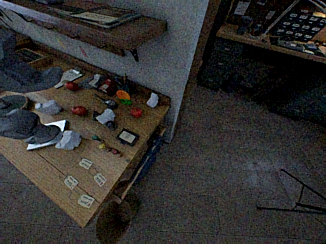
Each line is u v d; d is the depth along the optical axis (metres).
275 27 1.326
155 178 1.075
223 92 1.939
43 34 0.711
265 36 1.257
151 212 0.925
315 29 1.142
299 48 1.066
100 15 0.250
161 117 0.587
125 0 0.316
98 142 0.474
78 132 0.494
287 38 1.138
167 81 0.495
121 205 0.934
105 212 0.750
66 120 0.526
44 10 0.280
